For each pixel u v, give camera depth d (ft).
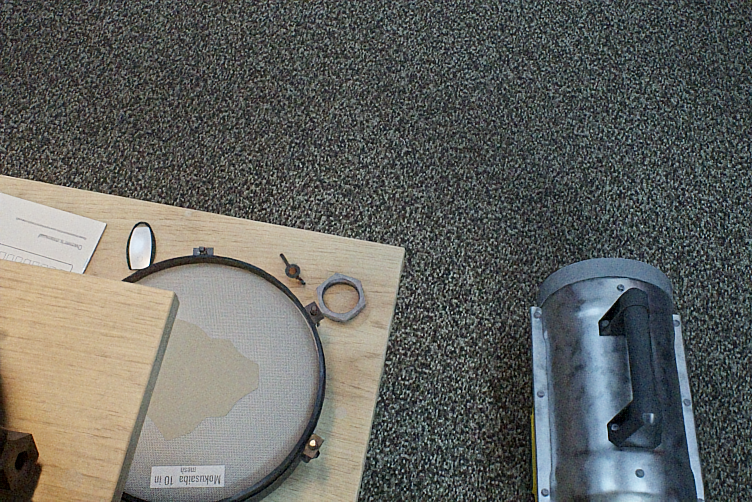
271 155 6.799
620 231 6.551
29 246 3.537
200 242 3.565
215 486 2.916
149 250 3.524
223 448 2.969
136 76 7.094
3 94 7.012
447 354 6.144
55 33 7.265
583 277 5.274
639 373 4.579
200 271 3.238
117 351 1.886
